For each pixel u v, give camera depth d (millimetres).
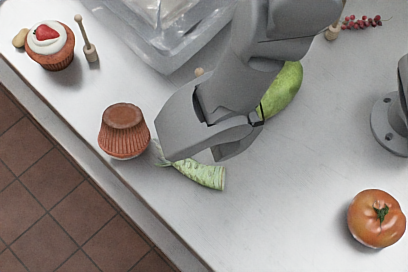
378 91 880
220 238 790
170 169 828
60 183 1759
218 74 647
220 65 642
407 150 829
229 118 681
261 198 813
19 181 1760
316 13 508
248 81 619
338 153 841
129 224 1712
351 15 924
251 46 566
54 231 1702
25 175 1768
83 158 1525
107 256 1675
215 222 799
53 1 938
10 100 1866
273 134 851
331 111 867
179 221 799
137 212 1470
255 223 799
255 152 840
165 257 1676
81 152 1532
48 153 1797
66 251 1679
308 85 883
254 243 788
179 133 707
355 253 784
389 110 835
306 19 514
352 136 851
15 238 1692
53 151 1800
